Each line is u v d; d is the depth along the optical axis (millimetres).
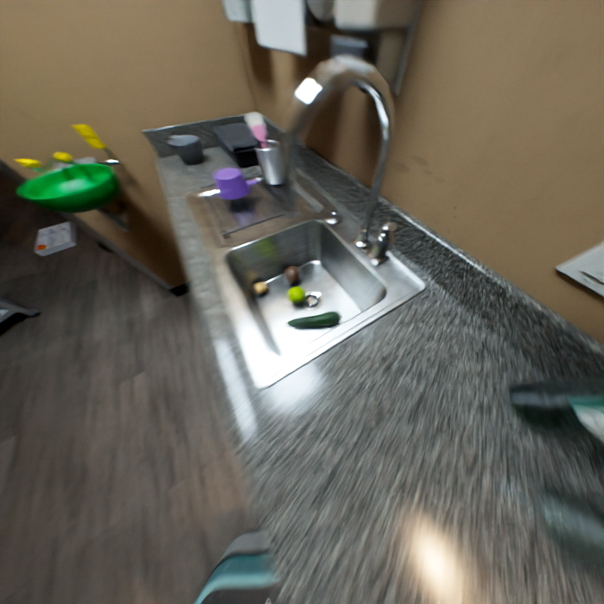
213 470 945
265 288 654
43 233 1941
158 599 737
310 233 642
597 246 236
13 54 553
